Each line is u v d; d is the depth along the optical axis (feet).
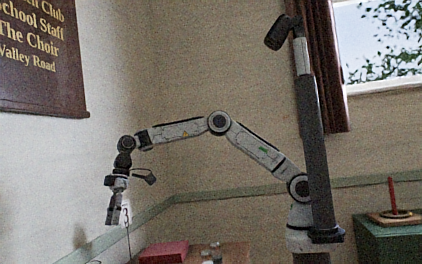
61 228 3.178
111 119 4.497
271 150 3.009
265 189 6.263
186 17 6.667
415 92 5.893
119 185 2.791
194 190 6.565
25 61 2.891
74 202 3.435
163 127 3.053
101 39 4.511
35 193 2.895
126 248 4.440
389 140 5.953
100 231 3.857
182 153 6.623
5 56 2.670
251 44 6.425
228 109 6.478
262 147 3.011
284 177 2.963
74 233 3.367
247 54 6.435
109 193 4.181
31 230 2.792
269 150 3.006
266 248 6.295
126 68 5.229
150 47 6.539
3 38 2.673
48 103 3.126
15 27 2.824
